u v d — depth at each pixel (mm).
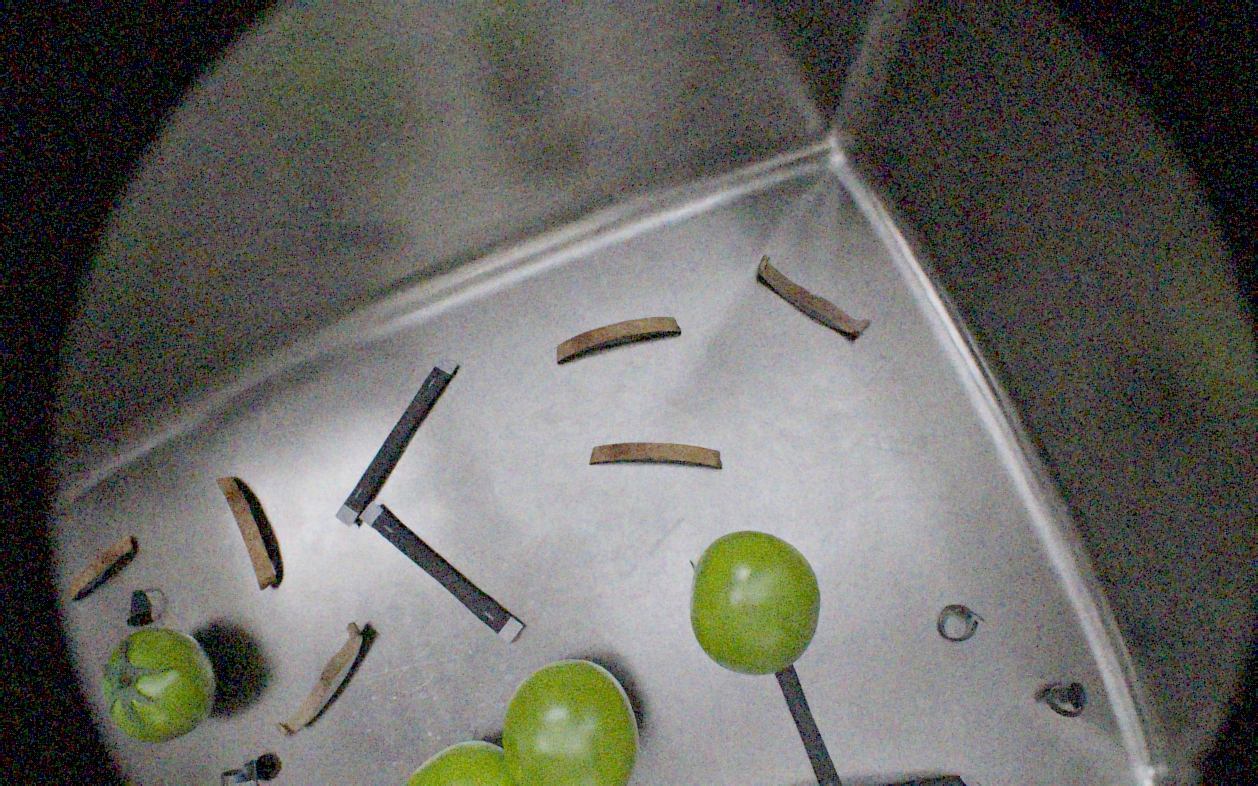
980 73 220
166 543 294
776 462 302
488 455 303
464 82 206
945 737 275
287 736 267
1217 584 203
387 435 305
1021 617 286
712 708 280
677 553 294
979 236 270
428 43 183
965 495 298
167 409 298
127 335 235
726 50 242
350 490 300
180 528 295
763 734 277
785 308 319
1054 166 209
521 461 303
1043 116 201
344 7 154
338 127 199
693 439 305
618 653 285
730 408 308
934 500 298
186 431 305
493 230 298
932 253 309
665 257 324
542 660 285
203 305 247
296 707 279
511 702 242
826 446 304
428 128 219
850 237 327
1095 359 232
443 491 300
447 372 308
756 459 303
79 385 241
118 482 300
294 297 275
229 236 219
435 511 298
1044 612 286
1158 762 261
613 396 310
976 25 207
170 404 297
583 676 242
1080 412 253
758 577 233
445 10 173
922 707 278
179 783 270
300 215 229
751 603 231
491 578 292
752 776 273
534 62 210
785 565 238
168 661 240
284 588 290
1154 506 228
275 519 297
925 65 248
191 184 185
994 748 273
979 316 296
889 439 304
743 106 283
